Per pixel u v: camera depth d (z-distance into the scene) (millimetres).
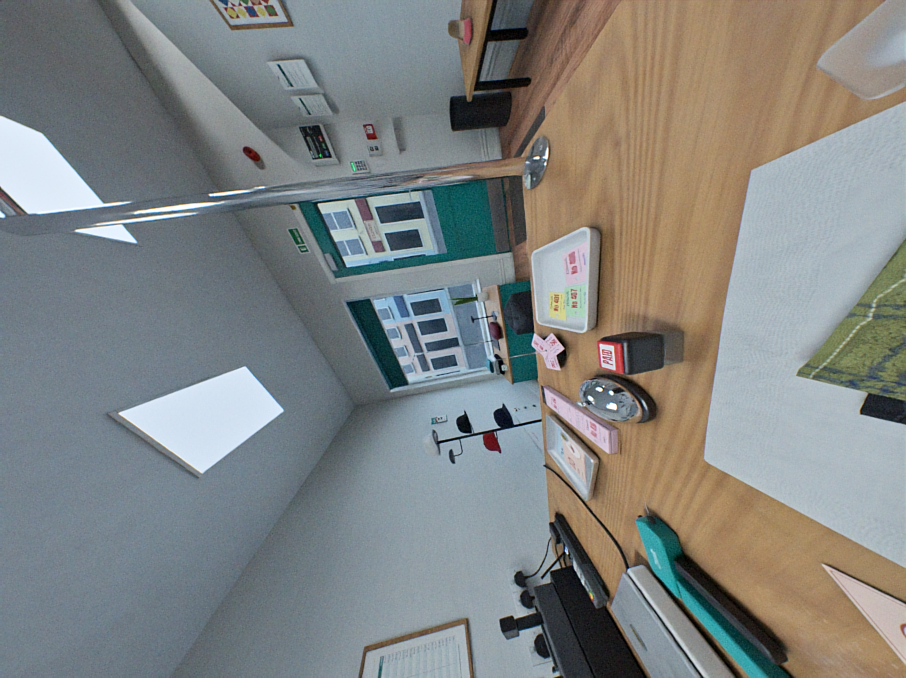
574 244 241
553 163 239
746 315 127
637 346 157
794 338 112
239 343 1401
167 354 1022
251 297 1610
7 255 700
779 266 110
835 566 124
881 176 81
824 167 91
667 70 128
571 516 542
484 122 1515
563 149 220
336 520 1228
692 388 170
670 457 208
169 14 908
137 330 946
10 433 619
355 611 843
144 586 760
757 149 106
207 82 1384
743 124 108
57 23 1003
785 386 120
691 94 122
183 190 1350
